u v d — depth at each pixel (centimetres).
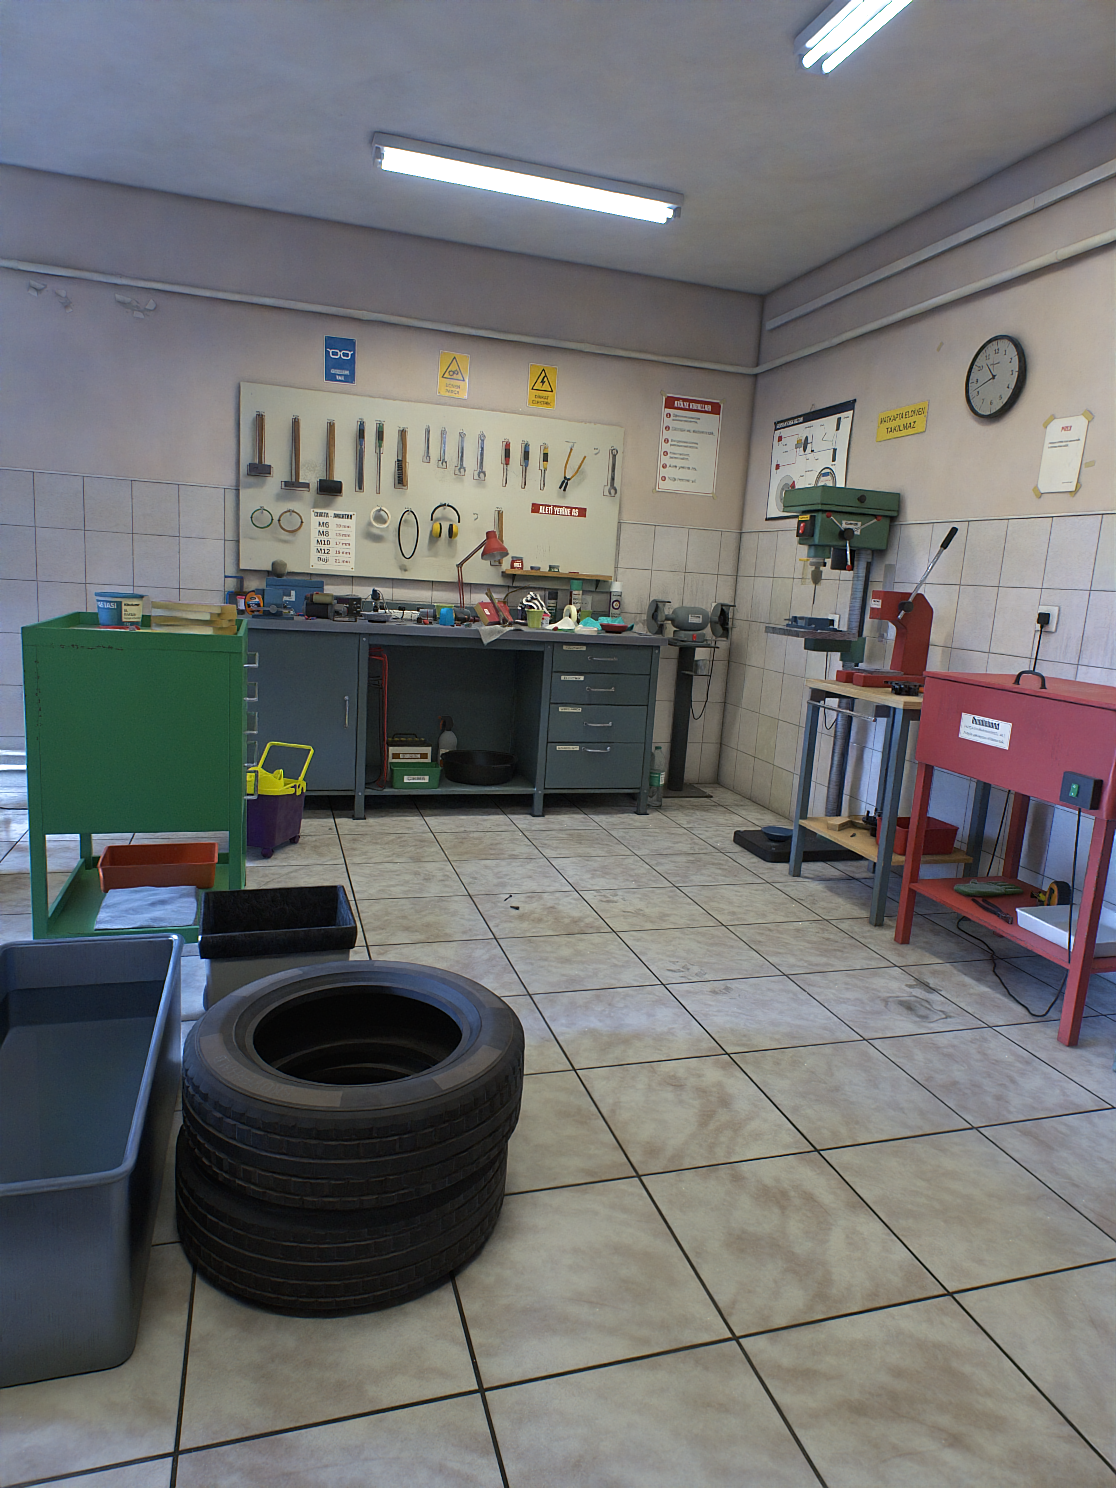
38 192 395.0
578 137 332.7
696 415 499.4
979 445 346.6
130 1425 122.5
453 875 350.8
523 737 469.6
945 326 364.5
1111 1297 156.9
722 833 435.7
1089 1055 241.8
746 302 496.1
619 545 500.6
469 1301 147.0
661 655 519.8
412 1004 190.5
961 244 356.0
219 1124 139.6
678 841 417.3
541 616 450.4
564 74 291.6
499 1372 134.3
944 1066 231.2
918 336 379.6
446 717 470.6
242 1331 138.5
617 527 498.4
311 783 409.9
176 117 337.7
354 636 403.5
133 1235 131.8
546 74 292.2
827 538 382.8
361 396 445.0
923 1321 149.0
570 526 487.2
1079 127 303.1
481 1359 136.3
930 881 310.0
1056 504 312.5
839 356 432.0
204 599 444.4
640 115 314.1
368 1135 135.6
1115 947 251.8
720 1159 187.7
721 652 530.5
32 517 416.9
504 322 461.3
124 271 409.6
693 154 340.0
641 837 419.9
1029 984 284.7
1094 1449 128.5
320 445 443.7
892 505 386.6
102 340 412.0
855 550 404.0
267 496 441.0
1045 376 317.4
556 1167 181.7
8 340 401.7
